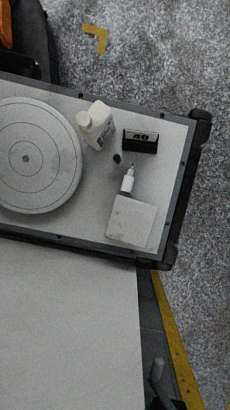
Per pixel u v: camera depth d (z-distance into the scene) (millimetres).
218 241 1276
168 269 607
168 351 573
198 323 1404
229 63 1060
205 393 1541
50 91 494
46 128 482
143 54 1043
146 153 531
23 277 409
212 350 1456
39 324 289
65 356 246
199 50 1044
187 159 541
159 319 720
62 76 1058
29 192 514
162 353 559
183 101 1096
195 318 1395
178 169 541
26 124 479
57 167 502
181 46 1039
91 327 308
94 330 302
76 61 1044
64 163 500
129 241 470
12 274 411
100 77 1062
